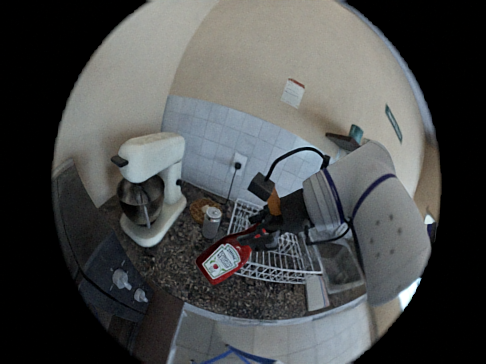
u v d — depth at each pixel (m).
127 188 0.325
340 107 0.502
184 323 0.523
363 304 0.745
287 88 0.514
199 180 0.761
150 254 0.301
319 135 0.594
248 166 0.699
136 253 0.268
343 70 0.386
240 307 0.280
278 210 0.223
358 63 0.310
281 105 0.558
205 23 0.322
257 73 0.496
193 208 0.580
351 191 0.126
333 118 0.539
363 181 0.106
